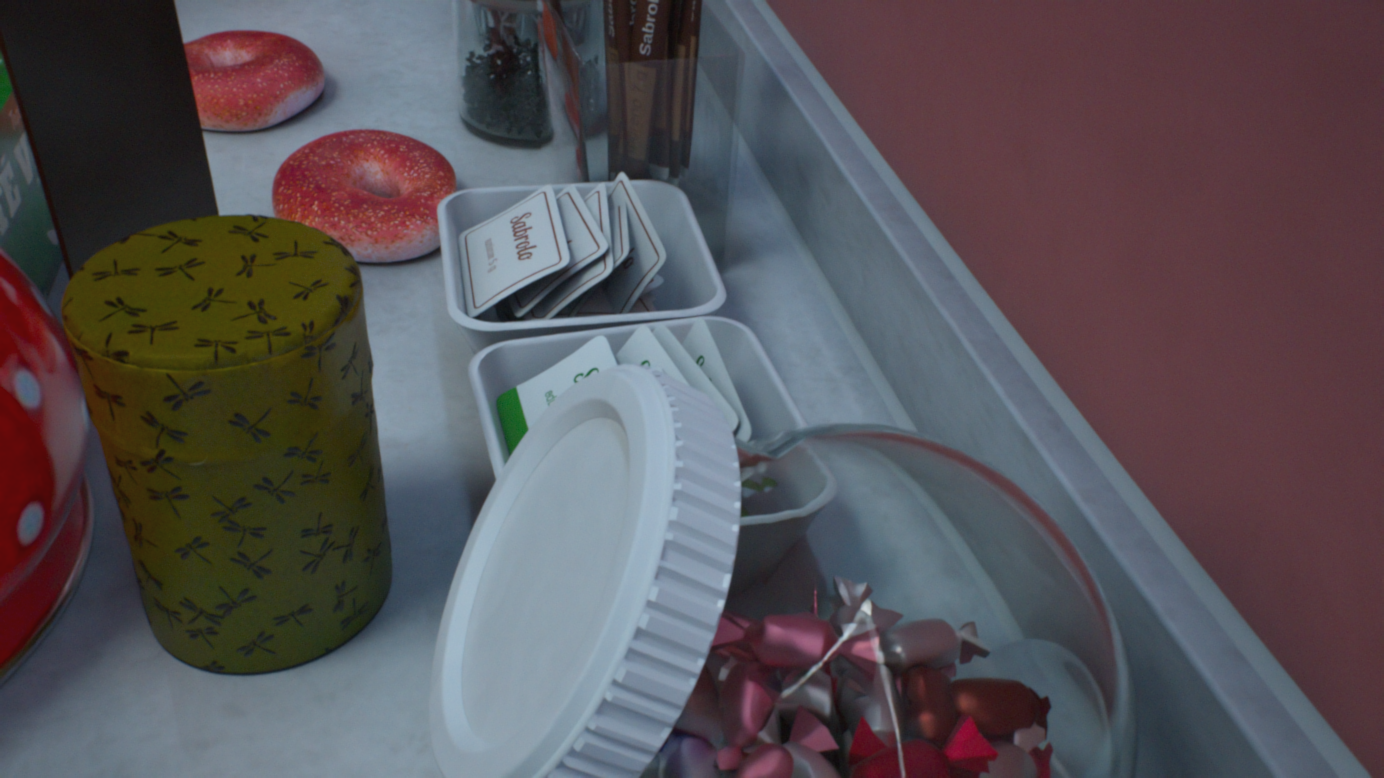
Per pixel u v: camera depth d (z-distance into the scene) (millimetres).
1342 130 300
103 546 442
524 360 453
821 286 596
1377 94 290
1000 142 456
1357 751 318
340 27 807
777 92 640
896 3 533
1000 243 463
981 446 453
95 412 357
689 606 251
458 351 541
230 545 370
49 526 392
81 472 413
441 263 596
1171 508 378
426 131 702
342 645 411
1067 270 420
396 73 759
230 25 797
